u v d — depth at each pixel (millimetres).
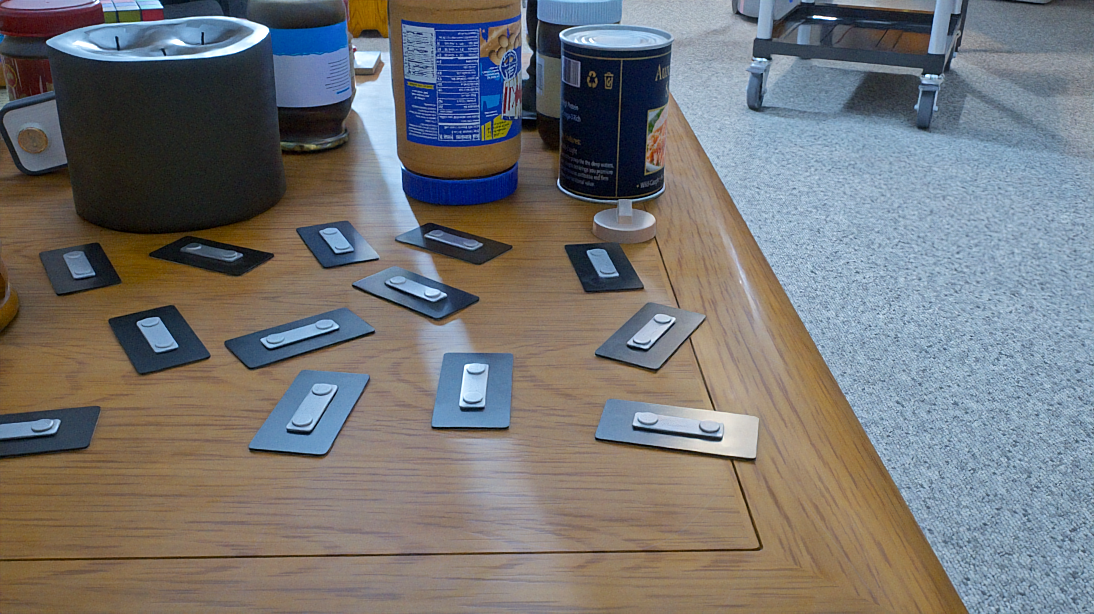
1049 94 3037
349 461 485
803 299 1756
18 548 426
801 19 3245
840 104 2912
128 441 498
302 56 865
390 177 853
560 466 483
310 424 506
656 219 772
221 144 727
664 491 466
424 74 750
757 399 539
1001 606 1085
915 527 453
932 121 2763
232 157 737
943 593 412
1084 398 1470
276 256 702
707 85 3095
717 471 480
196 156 720
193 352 575
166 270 680
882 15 3249
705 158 923
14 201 794
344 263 688
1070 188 2284
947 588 417
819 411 529
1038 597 1098
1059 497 1258
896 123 2742
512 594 404
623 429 508
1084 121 2777
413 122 772
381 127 984
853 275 1848
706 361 575
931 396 1471
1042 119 2791
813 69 3297
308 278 670
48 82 940
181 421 515
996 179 2335
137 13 1127
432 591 405
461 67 745
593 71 761
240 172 746
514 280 671
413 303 634
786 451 496
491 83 758
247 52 726
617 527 442
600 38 796
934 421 1411
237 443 497
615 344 588
